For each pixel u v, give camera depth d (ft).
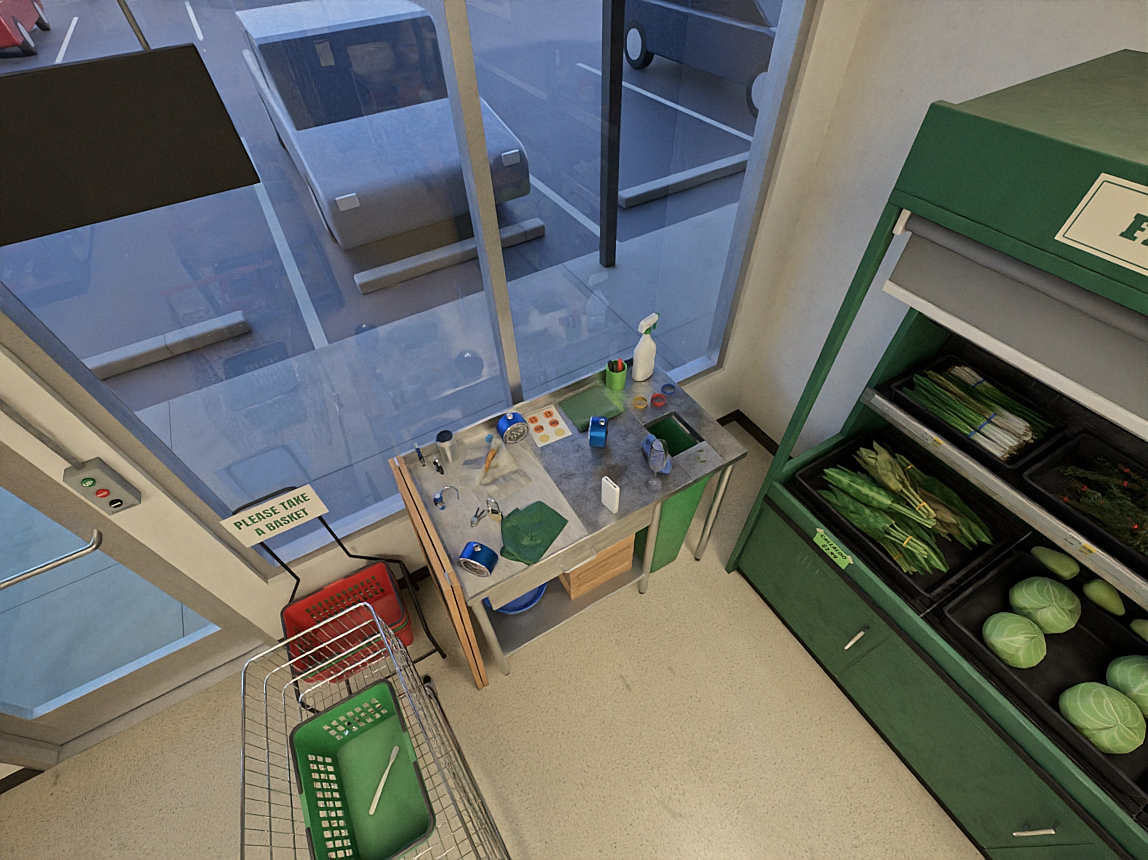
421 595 8.055
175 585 6.043
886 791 6.163
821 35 5.237
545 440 6.257
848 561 5.479
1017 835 4.852
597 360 11.481
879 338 6.656
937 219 3.389
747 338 8.374
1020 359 3.434
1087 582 5.307
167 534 5.250
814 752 6.455
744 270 7.288
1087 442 4.922
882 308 6.452
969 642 4.921
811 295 7.323
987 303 3.497
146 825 6.282
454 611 5.177
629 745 6.597
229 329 13.115
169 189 3.319
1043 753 4.322
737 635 7.433
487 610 7.095
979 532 5.488
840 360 7.335
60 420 4.047
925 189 3.380
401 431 10.352
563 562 5.523
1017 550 5.672
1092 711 4.308
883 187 5.848
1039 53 4.298
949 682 4.871
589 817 6.132
